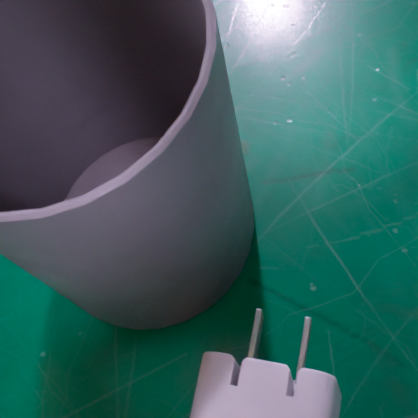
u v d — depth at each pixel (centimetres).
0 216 12.5
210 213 16.5
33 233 13.2
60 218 12.7
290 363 20.5
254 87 24.7
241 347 20.9
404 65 24.0
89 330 22.0
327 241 21.8
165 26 17.9
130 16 18.2
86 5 18.0
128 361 21.4
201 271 18.6
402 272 21.0
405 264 21.1
